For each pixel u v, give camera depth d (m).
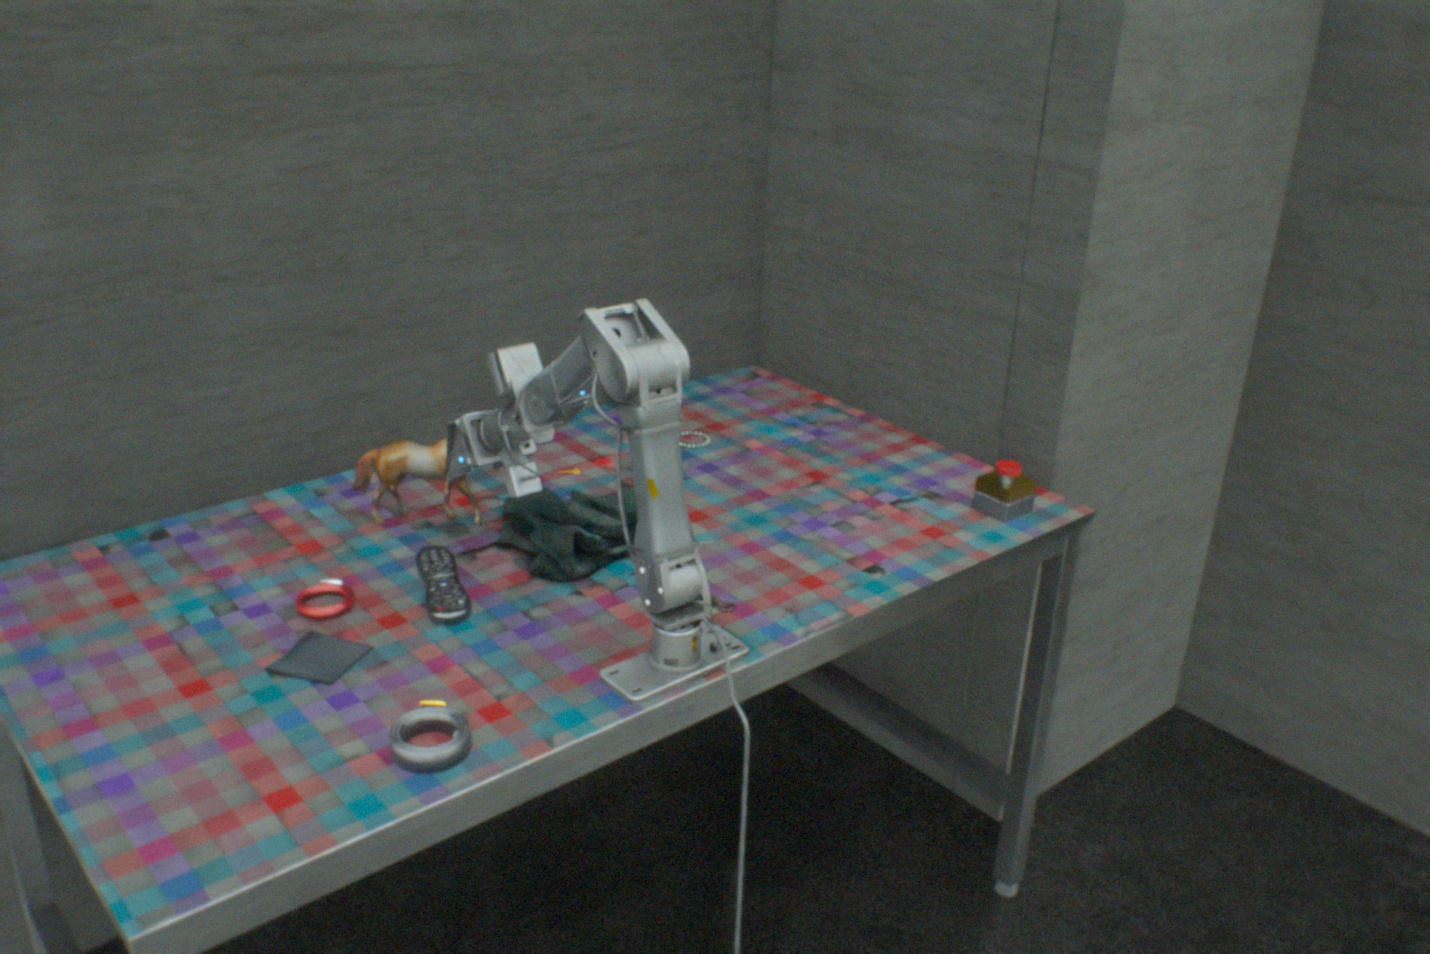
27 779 2.002
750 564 1.855
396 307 2.143
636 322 1.543
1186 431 2.507
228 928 1.255
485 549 1.871
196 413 1.980
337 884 1.325
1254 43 2.182
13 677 1.543
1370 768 2.608
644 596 1.574
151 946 1.194
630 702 1.531
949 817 2.564
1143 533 2.536
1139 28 1.950
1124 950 2.256
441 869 2.386
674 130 2.397
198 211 1.878
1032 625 2.150
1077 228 2.066
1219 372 2.514
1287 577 2.640
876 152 2.348
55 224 1.758
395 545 1.873
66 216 1.764
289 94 1.906
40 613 1.675
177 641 1.625
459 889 2.341
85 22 1.698
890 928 2.287
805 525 1.972
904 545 1.923
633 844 2.464
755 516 1.995
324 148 1.969
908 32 2.223
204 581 1.763
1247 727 2.803
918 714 2.648
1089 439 2.273
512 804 1.449
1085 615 2.493
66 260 1.783
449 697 1.534
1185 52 2.054
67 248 1.778
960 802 2.607
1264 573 2.678
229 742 1.442
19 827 1.894
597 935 2.250
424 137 2.072
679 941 2.243
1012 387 2.248
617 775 2.652
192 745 1.435
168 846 1.287
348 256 2.056
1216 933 2.300
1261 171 2.349
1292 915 2.347
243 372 2.007
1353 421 2.454
